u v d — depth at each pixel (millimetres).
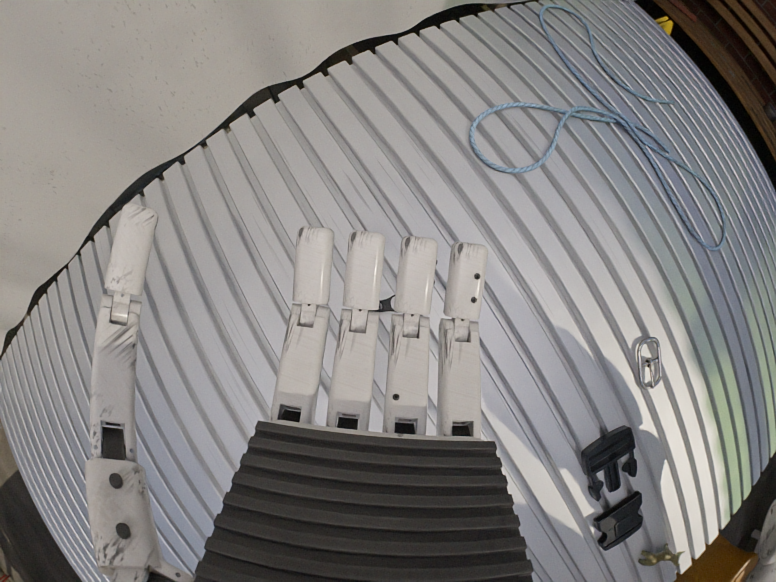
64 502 265
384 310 288
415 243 126
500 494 76
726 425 264
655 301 295
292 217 311
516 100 333
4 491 878
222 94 299
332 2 267
